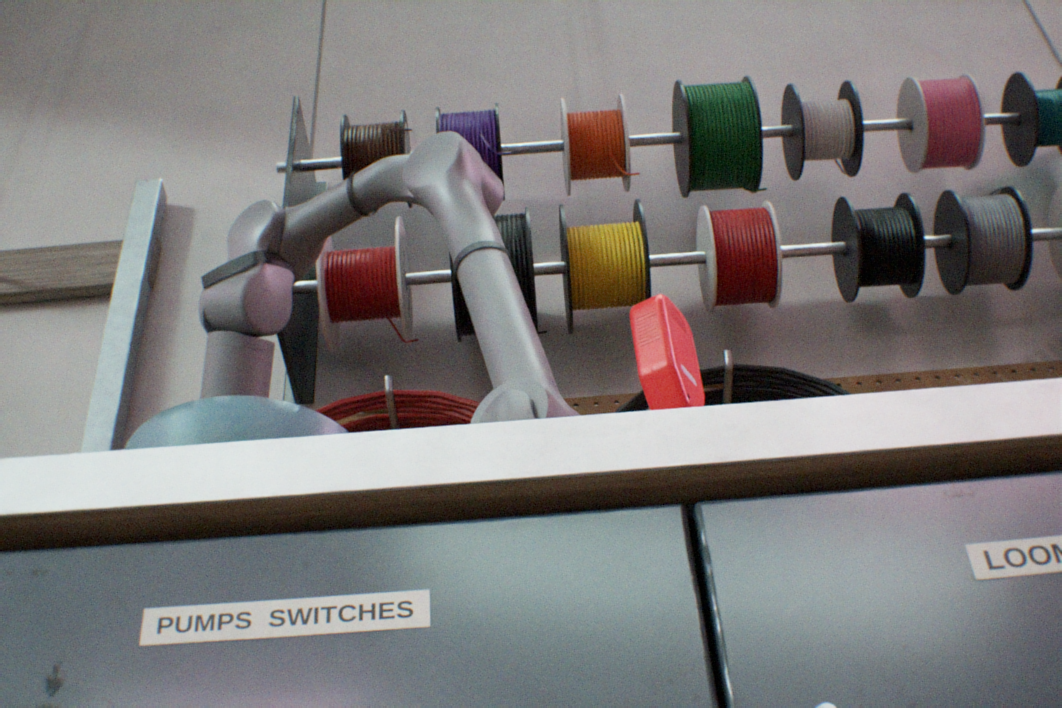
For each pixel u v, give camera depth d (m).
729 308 1.787
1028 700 0.633
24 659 0.668
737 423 0.737
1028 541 0.693
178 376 1.743
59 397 1.726
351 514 0.736
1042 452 0.738
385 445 0.736
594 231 1.654
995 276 1.667
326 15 2.287
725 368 1.573
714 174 1.804
